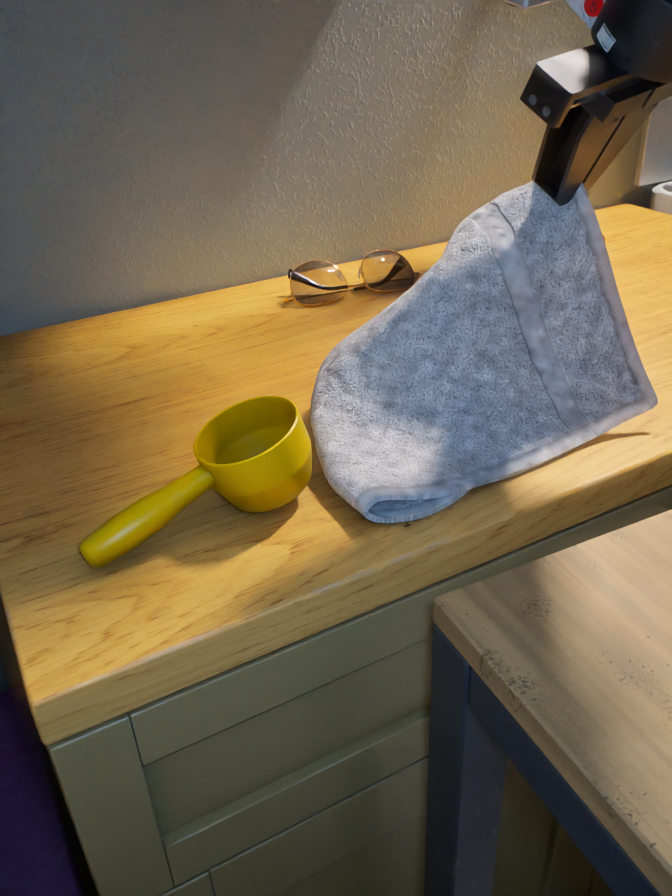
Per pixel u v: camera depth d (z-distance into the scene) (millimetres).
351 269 834
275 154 768
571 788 295
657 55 392
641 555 380
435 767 414
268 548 431
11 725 809
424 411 500
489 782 402
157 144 710
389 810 527
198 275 785
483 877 449
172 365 642
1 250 687
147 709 379
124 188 713
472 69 831
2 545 443
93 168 693
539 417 506
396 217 867
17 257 695
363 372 507
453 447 492
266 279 824
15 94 639
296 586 403
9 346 691
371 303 745
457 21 799
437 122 839
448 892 446
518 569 375
